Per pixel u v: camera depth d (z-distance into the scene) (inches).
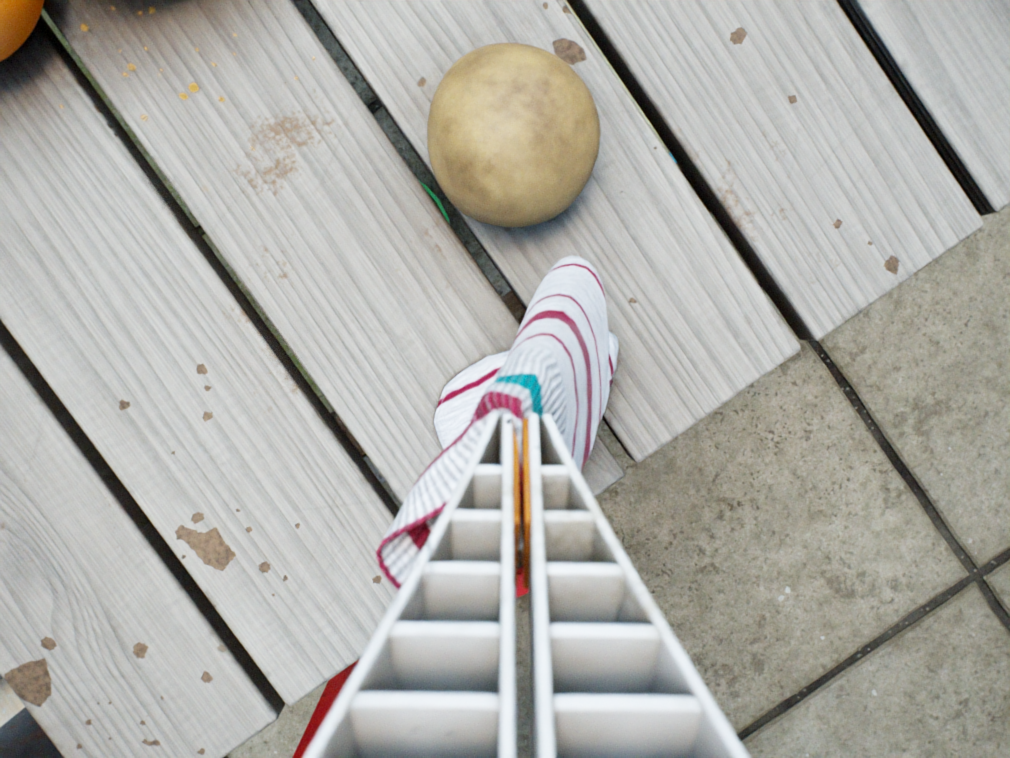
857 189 11.38
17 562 11.62
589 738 4.15
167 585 11.64
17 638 11.68
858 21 11.48
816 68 11.29
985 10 11.25
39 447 11.53
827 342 39.93
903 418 40.11
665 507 40.33
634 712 3.98
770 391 40.08
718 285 11.44
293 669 11.72
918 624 40.75
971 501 40.37
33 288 11.41
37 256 11.38
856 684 40.85
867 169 11.36
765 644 40.75
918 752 41.02
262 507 11.59
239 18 11.22
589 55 11.26
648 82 11.29
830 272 11.44
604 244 11.40
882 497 40.40
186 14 11.21
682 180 11.36
